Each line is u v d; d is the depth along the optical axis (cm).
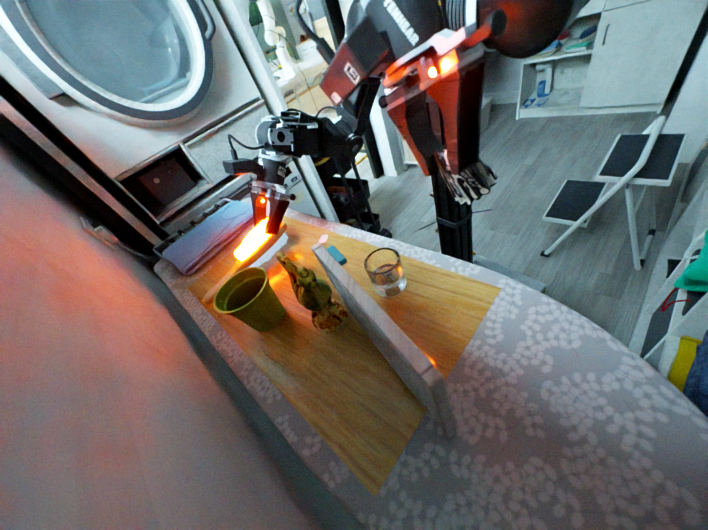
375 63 18.8
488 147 234.9
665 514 20.6
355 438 30.7
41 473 12.1
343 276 27.3
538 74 249.7
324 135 61.5
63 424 15.1
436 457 27.3
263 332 46.3
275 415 35.7
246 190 111.4
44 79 65.7
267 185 55.8
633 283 120.3
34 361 17.4
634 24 172.6
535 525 22.3
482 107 236.6
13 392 14.4
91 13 100.1
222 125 96.8
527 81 238.8
